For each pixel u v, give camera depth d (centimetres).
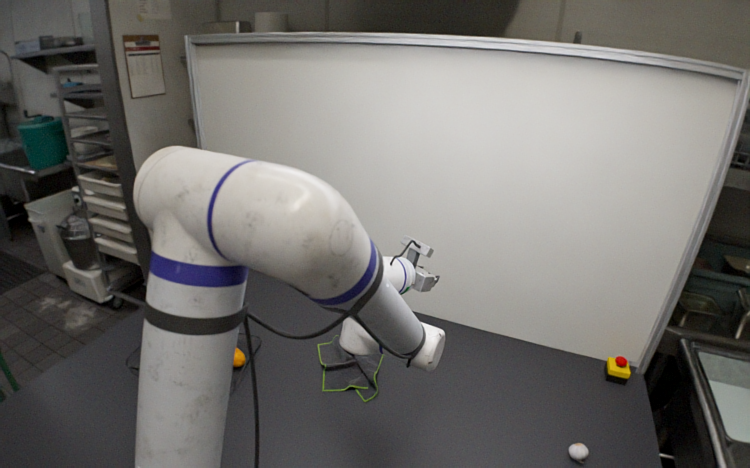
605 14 163.6
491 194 131.5
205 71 154.8
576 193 121.0
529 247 133.8
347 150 145.2
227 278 46.0
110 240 257.0
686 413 123.7
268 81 146.0
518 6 176.1
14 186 321.9
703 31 150.1
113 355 131.8
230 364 50.5
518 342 148.0
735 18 141.9
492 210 133.6
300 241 37.3
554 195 123.9
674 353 139.2
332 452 104.3
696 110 99.2
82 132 300.7
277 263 38.7
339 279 43.4
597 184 117.5
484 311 150.6
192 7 217.8
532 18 176.0
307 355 137.8
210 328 45.7
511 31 181.8
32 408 107.3
